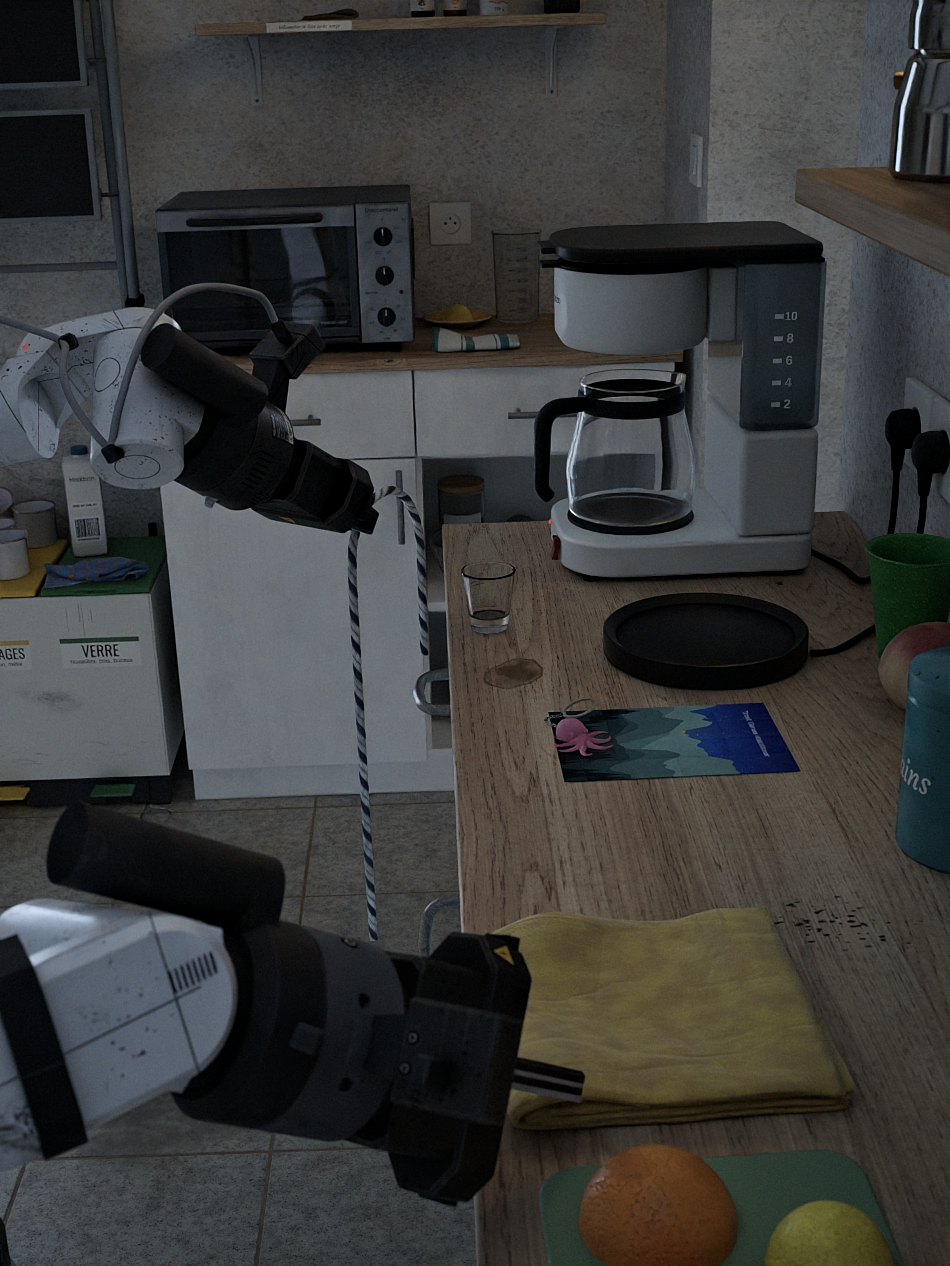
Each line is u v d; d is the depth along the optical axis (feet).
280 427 3.902
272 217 8.712
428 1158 2.297
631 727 4.117
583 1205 2.379
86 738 9.953
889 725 4.092
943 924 3.199
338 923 8.764
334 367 8.997
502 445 9.230
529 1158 2.576
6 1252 3.194
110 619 9.665
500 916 3.275
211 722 9.824
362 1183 6.790
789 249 4.792
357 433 9.178
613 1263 2.301
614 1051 2.743
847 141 8.409
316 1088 2.106
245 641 9.632
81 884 2.028
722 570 5.151
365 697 9.793
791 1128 2.627
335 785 10.191
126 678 9.811
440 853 9.470
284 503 4.011
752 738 4.035
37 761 10.001
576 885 3.384
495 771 3.905
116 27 9.548
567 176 9.956
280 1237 6.497
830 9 8.161
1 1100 1.776
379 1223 6.560
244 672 9.707
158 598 9.879
